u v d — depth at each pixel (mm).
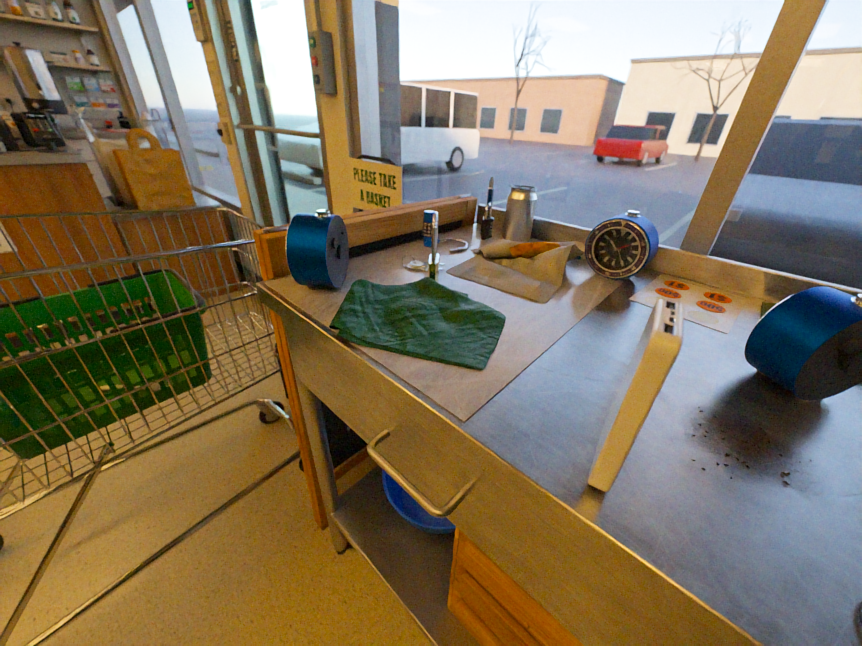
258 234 546
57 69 2805
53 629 724
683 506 256
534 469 277
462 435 308
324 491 831
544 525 284
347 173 1316
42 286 1671
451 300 496
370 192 1187
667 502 258
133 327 639
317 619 870
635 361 229
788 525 247
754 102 561
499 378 371
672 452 298
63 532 681
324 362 485
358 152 1267
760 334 365
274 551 999
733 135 591
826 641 191
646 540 233
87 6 2799
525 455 288
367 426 462
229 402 1494
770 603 205
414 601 729
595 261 631
